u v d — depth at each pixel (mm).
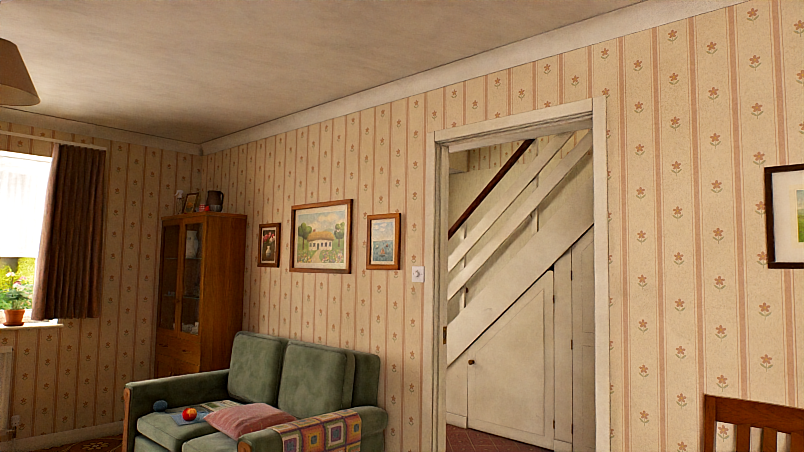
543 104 2374
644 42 2083
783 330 1706
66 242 3798
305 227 3528
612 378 2076
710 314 1856
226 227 3906
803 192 1687
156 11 2175
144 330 4237
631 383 2024
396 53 2566
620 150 2119
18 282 3661
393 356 2899
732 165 1842
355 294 3149
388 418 2891
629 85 2113
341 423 2513
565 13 2132
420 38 2393
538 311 4006
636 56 2101
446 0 2049
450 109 2746
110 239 4080
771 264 1726
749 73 1825
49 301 3697
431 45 2466
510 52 2477
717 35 1903
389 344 2926
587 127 3808
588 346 3720
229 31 2353
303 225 3545
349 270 3178
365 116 3203
